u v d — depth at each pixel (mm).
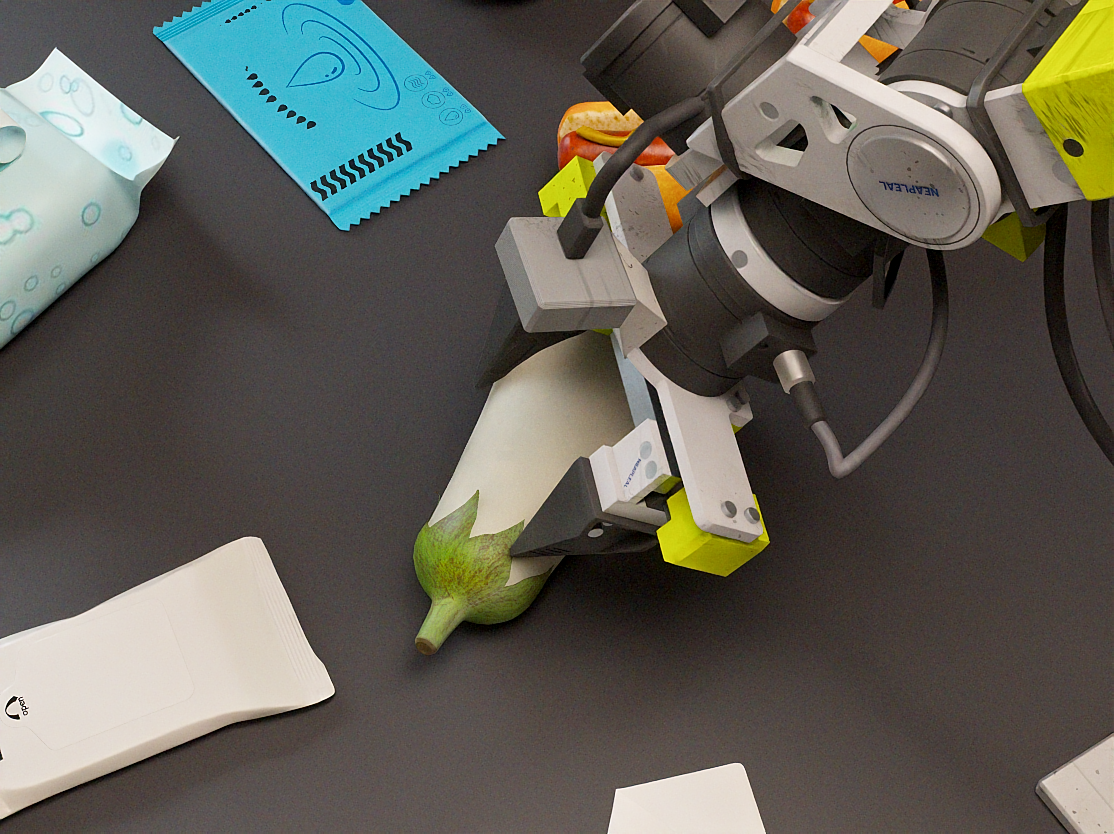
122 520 767
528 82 904
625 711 716
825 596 744
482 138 881
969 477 774
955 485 772
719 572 650
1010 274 835
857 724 712
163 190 867
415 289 833
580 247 602
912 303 826
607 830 689
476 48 917
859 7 567
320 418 794
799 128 597
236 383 805
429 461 781
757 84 547
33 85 881
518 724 714
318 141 877
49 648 718
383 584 749
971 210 529
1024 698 718
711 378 650
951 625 736
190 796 698
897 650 730
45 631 723
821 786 698
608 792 698
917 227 546
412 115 885
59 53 888
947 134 517
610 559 754
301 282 836
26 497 773
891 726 712
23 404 800
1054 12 538
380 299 830
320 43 913
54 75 881
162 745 700
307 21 922
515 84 903
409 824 691
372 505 770
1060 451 781
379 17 930
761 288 619
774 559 753
